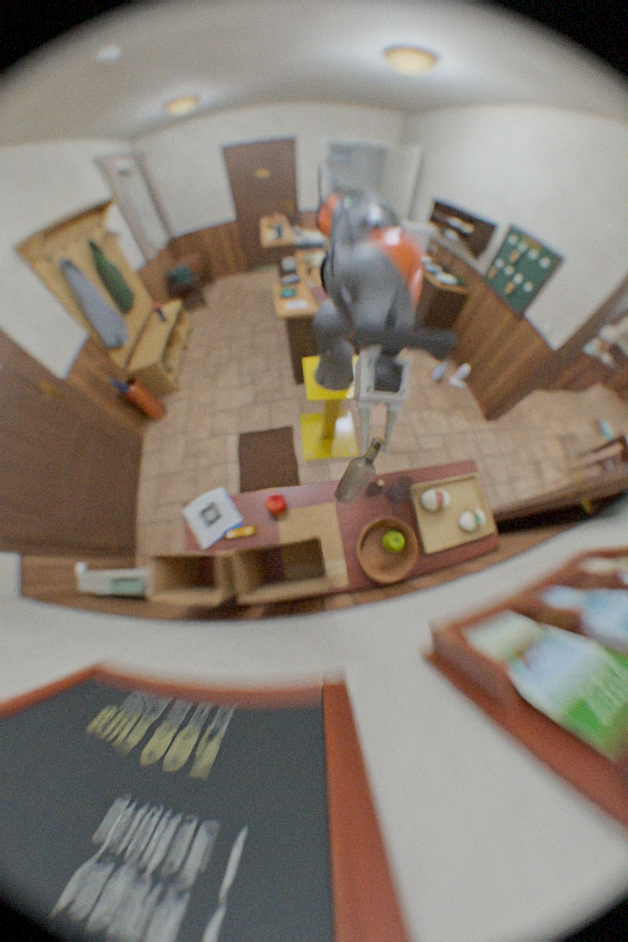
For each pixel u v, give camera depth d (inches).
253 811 2.00
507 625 7.14
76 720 3.28
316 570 27.11
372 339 8.41
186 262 73.49
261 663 11.44
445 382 75.53
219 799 2.22
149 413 67.07
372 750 4.14
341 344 33.52
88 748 2.36
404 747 3.95
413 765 3.15
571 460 65.49
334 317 27.07
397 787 2.55
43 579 25.62
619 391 81.38
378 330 8.10
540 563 15.54
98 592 31.53
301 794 2.60
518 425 70.17
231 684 8.09
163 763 3.02
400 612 16.71
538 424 70.65
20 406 22.42
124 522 55.47
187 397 75.16
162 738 4.12
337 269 8.78
